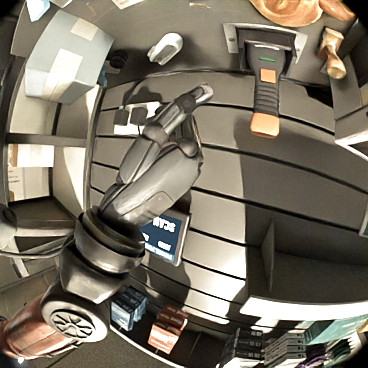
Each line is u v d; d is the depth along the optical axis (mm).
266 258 211
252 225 276
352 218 161
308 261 205
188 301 363
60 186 700
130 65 281
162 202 99
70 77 143
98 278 76
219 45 178
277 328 241
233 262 298
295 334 168
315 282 138
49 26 59
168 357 252
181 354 270
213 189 305
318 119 188
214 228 312
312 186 213
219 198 302
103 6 80
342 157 170
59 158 684
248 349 179
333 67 63
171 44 170
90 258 76
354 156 151
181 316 281
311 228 217
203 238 325
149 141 83
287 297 124
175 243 307
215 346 305
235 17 101
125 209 90
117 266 80
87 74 166
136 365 458
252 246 275
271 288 148
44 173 888
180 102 81
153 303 432
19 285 594
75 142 418
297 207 231
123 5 88
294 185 232
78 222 83
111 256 78
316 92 176
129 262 87
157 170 86
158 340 238
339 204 181
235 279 298
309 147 208
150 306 442
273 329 245
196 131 119
